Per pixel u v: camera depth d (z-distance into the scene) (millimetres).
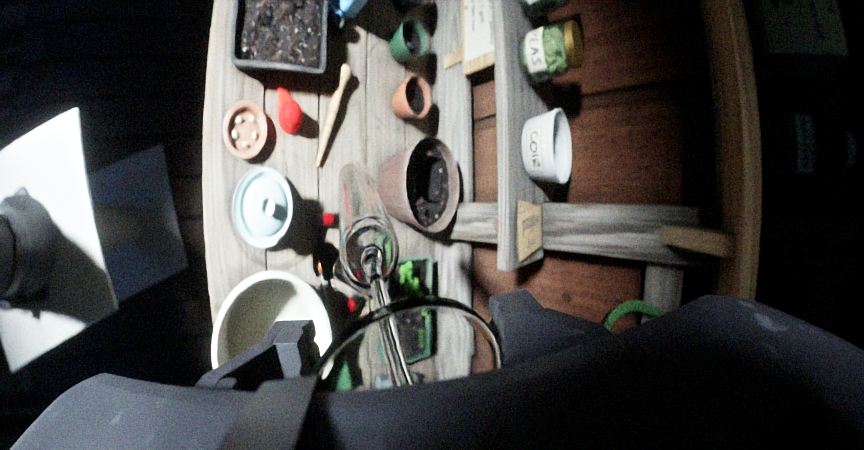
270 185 441
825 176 114
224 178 439
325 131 567
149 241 827
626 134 443
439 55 758
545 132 393
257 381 70
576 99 524
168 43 815
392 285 673
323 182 584
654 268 384
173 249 905
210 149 416
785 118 149
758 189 160
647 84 401
